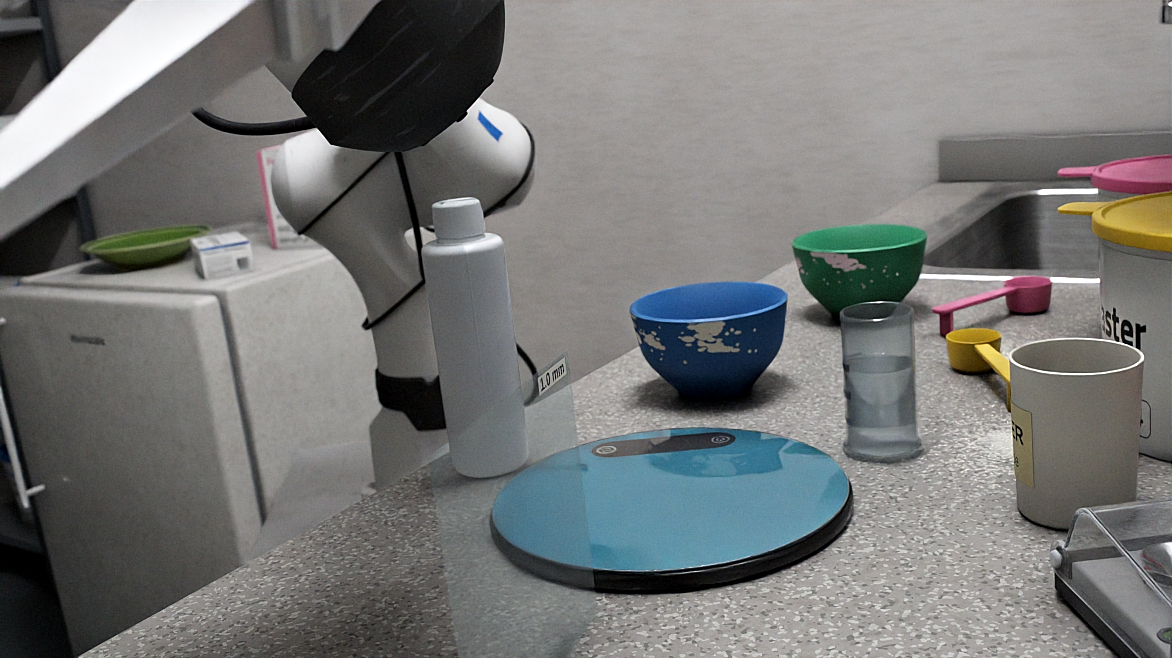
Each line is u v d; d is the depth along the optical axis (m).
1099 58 1.487
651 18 1.819
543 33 1.934
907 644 0.487
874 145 1.679
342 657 0.527
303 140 1.107
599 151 1.936
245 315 1.734
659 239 1.918
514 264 2.097
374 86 0.468
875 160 1.685
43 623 2.619
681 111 1.834
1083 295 0.982
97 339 1.805
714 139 1.816
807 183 1.751
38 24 2.614
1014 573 0.535
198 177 2.505
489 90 2.025
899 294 0.960
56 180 0.225
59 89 0.234
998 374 0.809
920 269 0.965
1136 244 0.614
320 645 0.540
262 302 1.759
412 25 0.463
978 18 1.555
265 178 1.977
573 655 0.508
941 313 0.900
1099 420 0.547
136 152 2.598
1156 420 0.633
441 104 0.484
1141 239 0.611
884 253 0.934
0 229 0.216
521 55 1.969
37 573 2.894
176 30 0.252
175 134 2.509
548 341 2.102
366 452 1.370
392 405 1.162
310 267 1.837
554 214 2.020
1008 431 0.704
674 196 1.881
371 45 0.461
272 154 1.958
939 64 1.599
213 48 0.255
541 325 2.101
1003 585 0.525
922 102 1.626
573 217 2.000
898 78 1.635
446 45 0.468
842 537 0.591
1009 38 1.540
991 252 1.402
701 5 1.767
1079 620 0.490
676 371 0.800
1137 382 0.551
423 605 0.568
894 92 1.643
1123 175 0.810
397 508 0.691
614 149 1.919
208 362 1.682
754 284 0.861
